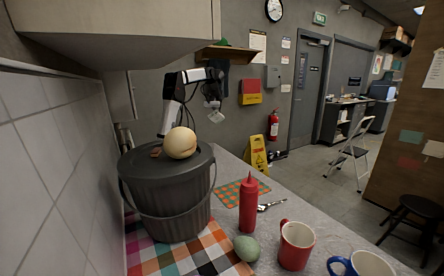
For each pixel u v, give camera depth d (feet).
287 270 1.248
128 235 1.578
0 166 0.376
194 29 0.918
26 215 0.424
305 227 1.295
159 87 5.484
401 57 15.716
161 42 0.981
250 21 6.267
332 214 5.547
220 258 1.367
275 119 8.029
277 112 8.686
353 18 9.497
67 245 0.585
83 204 0.841
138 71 4.998
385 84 12.362
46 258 0.454
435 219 3.319
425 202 3.804
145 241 1.520
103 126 1.973
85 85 1.451
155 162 1.404
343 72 18.048
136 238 1.548
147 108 5.515
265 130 8.663
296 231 1.359
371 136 13.237
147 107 5.504
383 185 5.461
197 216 1.450
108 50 1.067
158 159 1.457
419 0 8.844
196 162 1.291
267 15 6.461
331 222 1.672
